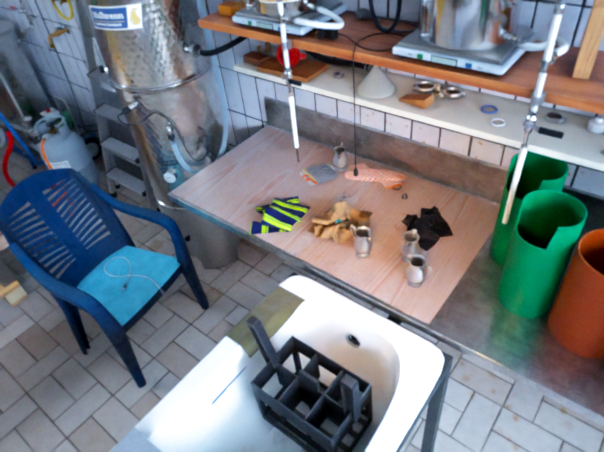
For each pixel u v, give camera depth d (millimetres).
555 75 1273
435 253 1689
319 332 1685
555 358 1348
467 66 1312
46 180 2185
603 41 1348
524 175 1527
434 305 1519
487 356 1372
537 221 1395
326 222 1784
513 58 1299
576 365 1326
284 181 2095
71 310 2308
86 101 3789
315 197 1990
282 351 1509
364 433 1498
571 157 1340
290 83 1682
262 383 1477
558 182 1360
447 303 1525
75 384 2339
